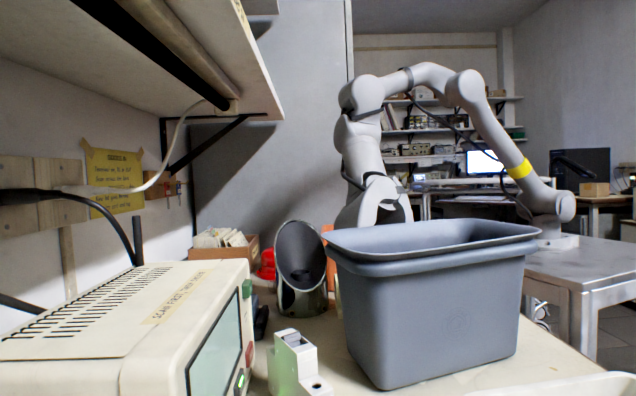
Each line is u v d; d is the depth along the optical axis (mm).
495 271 337
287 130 917
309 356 272
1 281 347
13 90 374
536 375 329
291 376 278
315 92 914
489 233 408
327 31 906
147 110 679
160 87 515
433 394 311
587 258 682
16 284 366
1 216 320
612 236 2449
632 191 2432
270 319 494
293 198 928
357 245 401
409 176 4302
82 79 452
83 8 199
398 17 3753
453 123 4173
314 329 456
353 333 360
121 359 164
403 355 315
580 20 3066
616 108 2755
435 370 327
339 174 929
